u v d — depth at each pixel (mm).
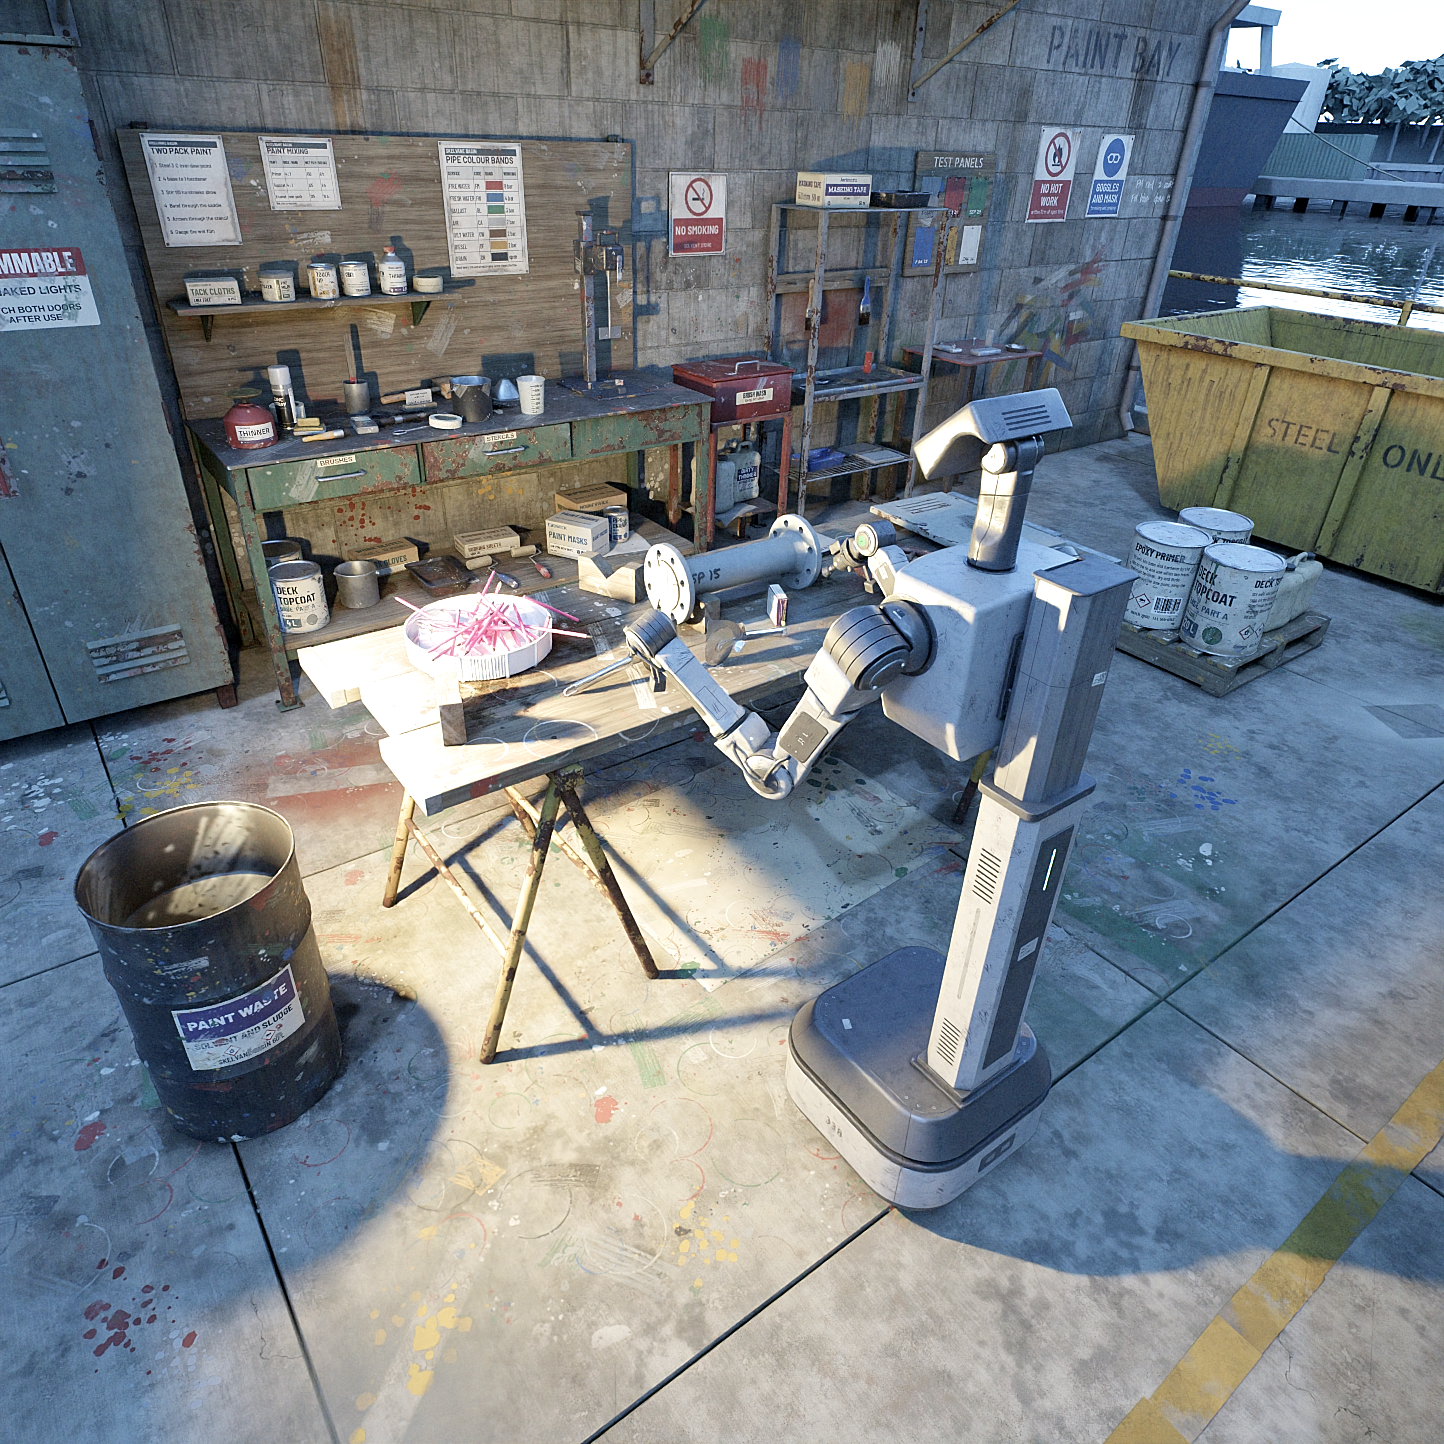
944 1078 1789
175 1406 1545
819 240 4148
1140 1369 1640
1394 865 2828
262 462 2960
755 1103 2063
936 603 1380
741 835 2844
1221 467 5042
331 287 3267
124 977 1711
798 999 2314
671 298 4262
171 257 3090
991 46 4700
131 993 1729
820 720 1496
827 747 1564
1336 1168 1977
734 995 2318
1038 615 1338
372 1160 1921
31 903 2505
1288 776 3211
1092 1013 2308
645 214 4021
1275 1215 1885
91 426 2736
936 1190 1782
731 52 3939
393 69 3266
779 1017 2265
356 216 3352
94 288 2605
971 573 1431
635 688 2041
